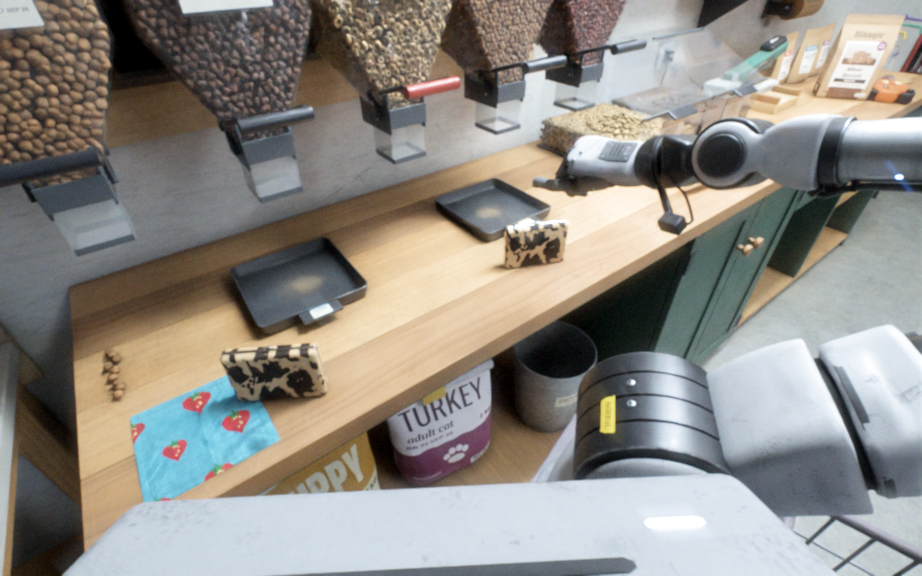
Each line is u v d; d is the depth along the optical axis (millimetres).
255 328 758
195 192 921
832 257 2367
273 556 87
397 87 654
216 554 88
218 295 832
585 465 335
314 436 589
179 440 586
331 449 613
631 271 913
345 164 1090
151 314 792
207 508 101
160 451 574
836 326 1952
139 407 632
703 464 299
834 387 282
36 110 484
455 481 1348
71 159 448
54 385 941
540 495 102
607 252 920
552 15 899
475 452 1337
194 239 965
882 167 370
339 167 1085
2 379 757
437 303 801
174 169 878
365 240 976
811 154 398
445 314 777
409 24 687
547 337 1509
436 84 653
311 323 765
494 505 99
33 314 856
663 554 84
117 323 775
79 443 588
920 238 2496
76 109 503
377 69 692
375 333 742
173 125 823
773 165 422
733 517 93
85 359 708
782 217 1436
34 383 916
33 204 776
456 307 791
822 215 1923
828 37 1937
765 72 2089
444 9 704
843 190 403
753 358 332
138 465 560
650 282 1211
